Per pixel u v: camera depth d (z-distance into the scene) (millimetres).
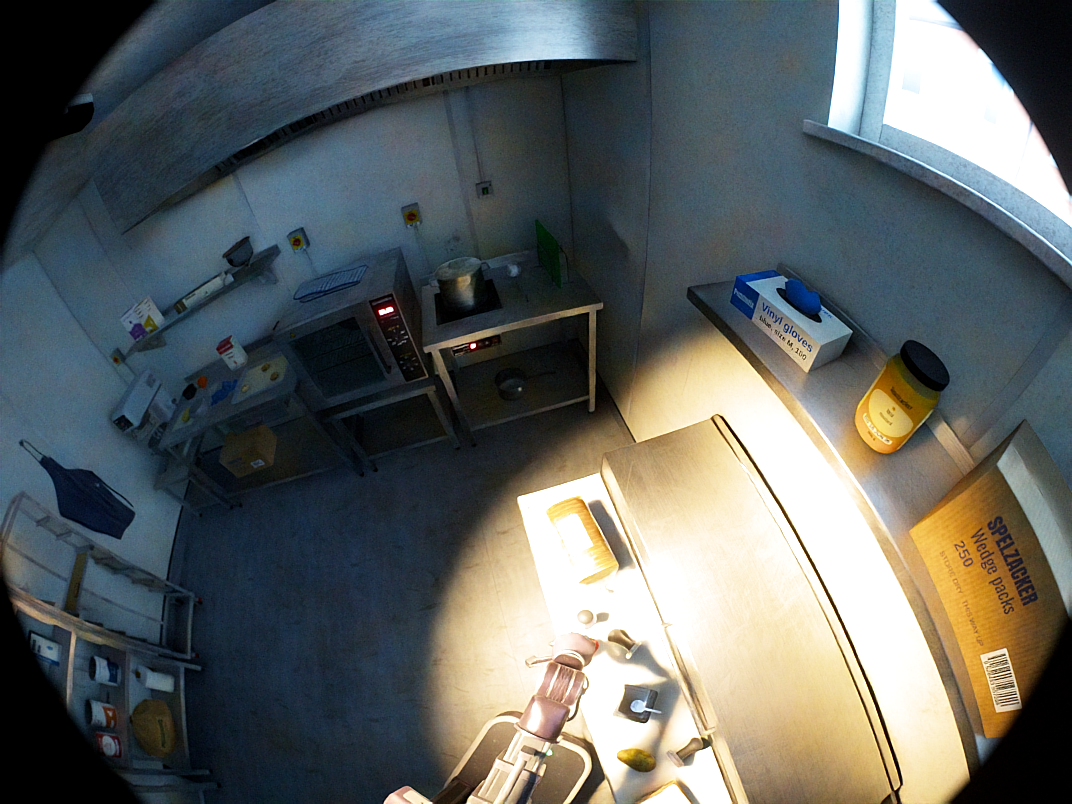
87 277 894
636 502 929
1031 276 133
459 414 2057
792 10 257
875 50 218
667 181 970
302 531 1968
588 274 2053
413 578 1764
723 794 442
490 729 1050
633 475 984
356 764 1022
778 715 493
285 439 2257
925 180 237
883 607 483
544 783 873
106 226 812
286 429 2323
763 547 788
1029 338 160
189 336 1616
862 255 441
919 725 271
